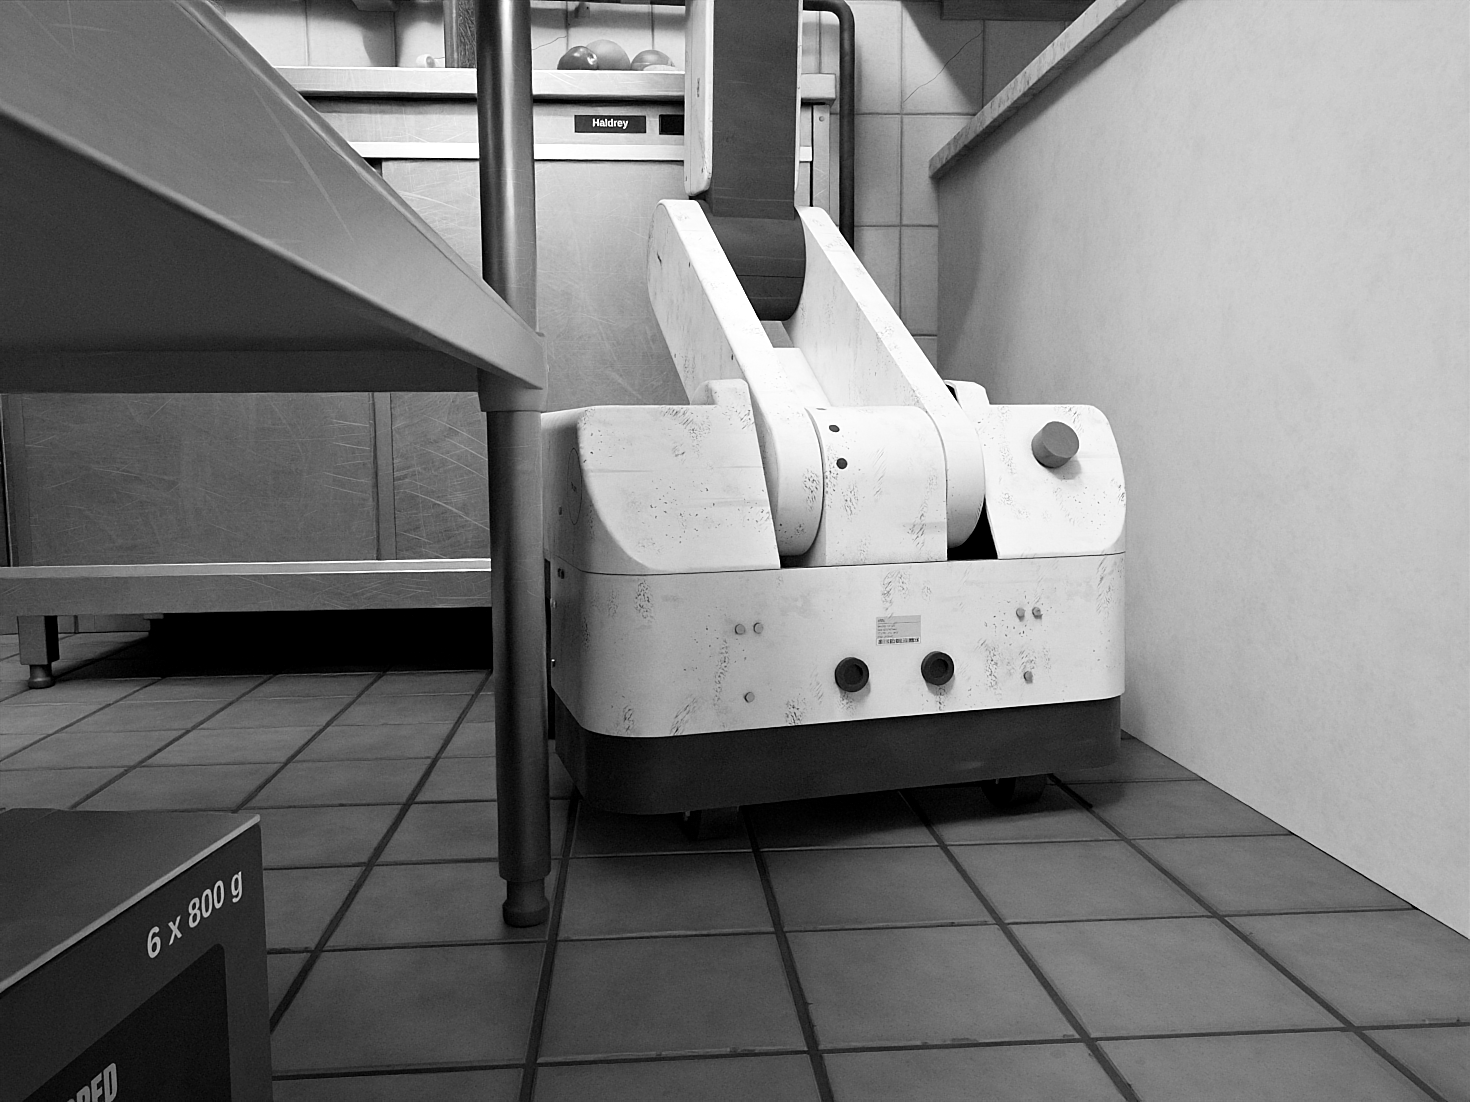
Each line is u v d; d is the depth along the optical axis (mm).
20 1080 403
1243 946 803
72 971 429
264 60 206
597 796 963
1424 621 846
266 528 1661
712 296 1144
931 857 970
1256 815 1069
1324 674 970
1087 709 1057
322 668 1793
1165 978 753
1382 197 887
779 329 1664
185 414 1638
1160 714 1277
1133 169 1325
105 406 1630
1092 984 746
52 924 440
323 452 1657
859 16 2139
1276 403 1036
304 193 227
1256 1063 651
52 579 1618
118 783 1203
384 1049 674
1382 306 888
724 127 1278
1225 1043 672
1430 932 819
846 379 1216
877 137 2161
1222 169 1125
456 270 418
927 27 2149
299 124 225
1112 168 1382
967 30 2155
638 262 1641
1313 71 974
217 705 1550
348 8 2074
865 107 2155
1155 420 1277
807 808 1099
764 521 970
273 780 1206
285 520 1662
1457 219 807
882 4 2140
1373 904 868
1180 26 1207
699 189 1312
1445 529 823
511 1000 730
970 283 1973
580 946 806
